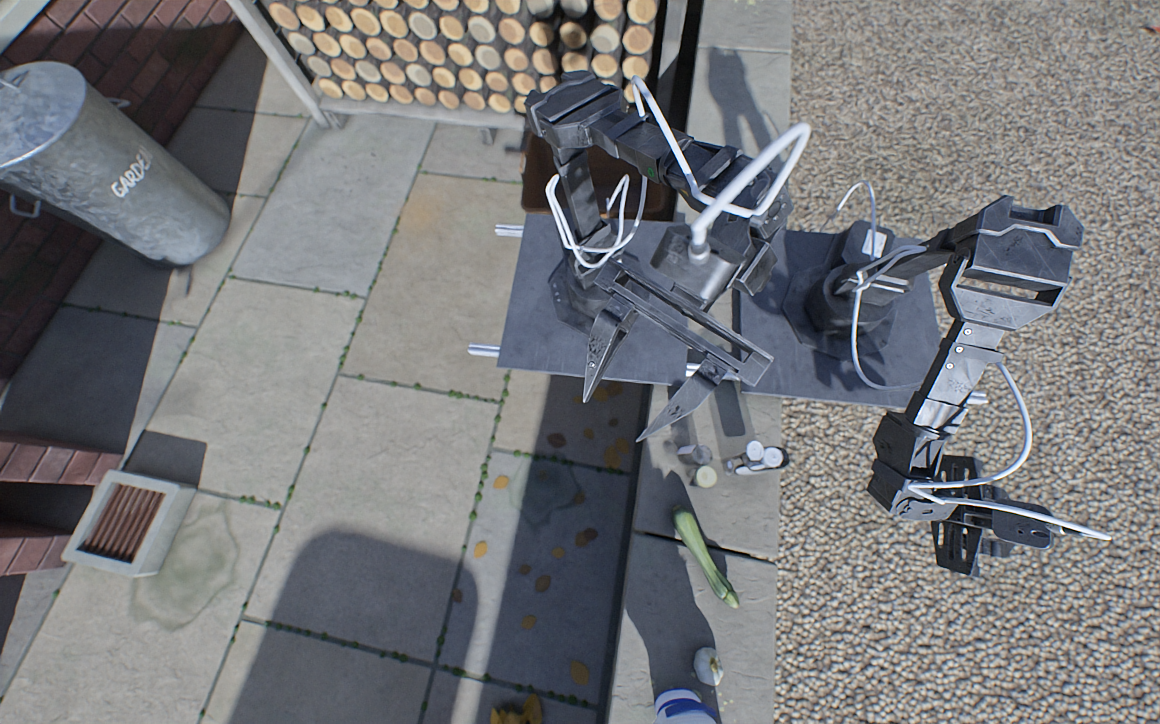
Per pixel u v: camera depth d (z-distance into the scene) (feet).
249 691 3.963
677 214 3.373
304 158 6.257
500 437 4.655
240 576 4.316
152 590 4.317
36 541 4.191
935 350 2.779
